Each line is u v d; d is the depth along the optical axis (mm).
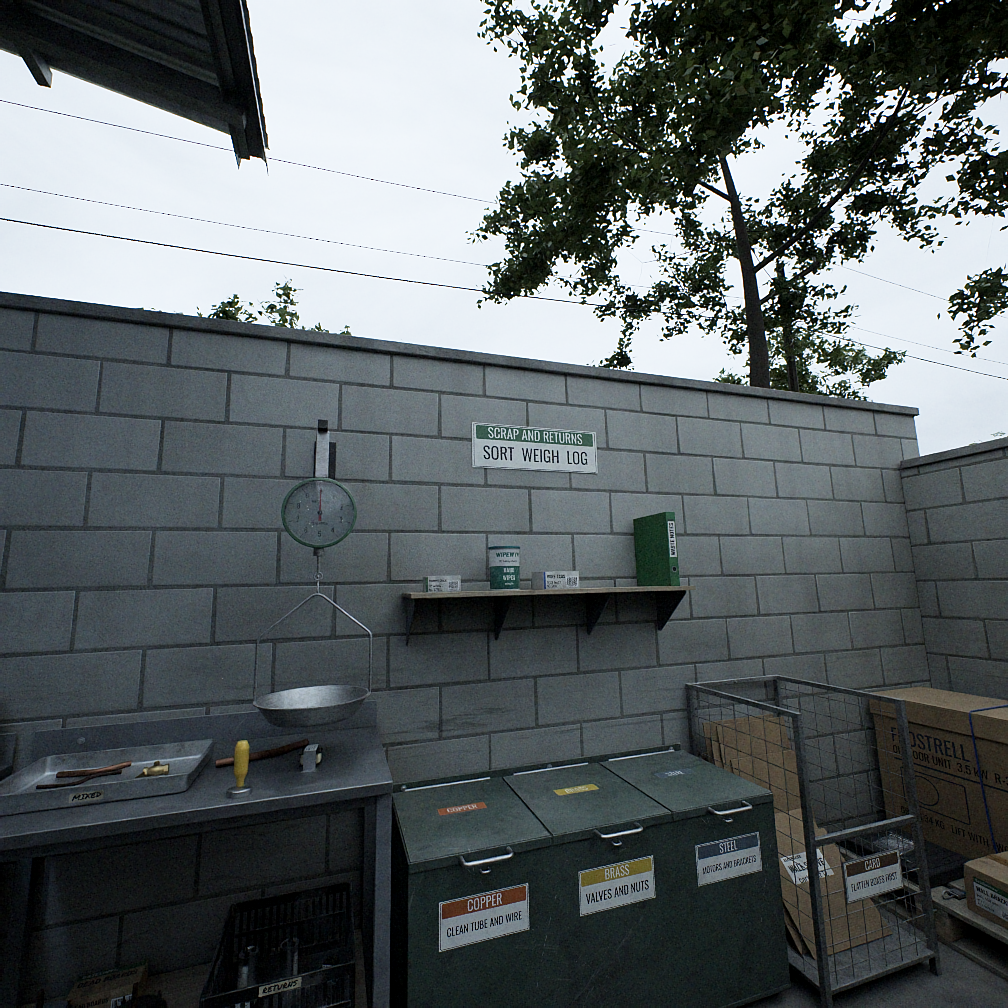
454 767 1962
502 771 1992
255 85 1808
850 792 2541
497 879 1445
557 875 1500
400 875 1519
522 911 1453
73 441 1731
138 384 1819
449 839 1492
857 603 2748
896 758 2484
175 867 1641
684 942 1592
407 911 1367
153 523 1769
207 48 1701
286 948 1522
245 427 1911
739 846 1704
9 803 1178
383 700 1917
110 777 1398
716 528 2528
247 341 1959
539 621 2161
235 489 1867
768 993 1656
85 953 1541
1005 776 2081
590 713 2171
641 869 1584
